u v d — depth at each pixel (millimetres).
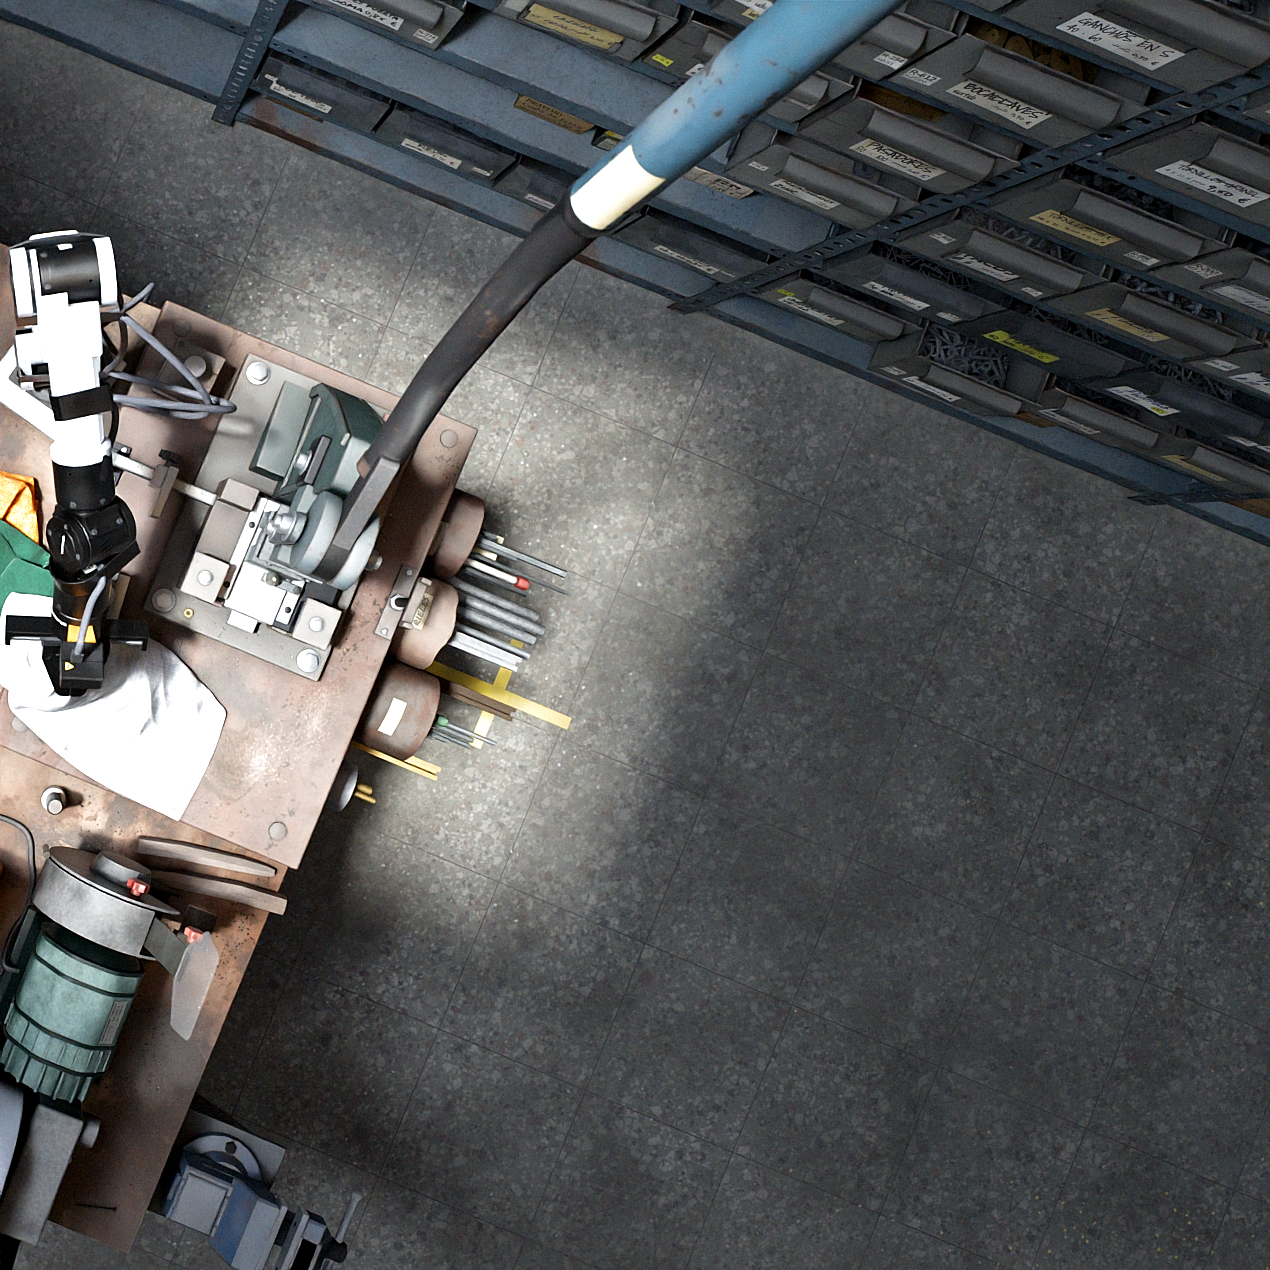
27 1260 2386
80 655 1236
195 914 1440
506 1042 2394
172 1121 1550
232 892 1533
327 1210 2388
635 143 756
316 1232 1552
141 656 1462
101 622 1298
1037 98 1388
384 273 2427
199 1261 2386
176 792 1495
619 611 2412
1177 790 2403
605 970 2397
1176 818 2402
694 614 2412
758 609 2412
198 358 1422
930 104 1536
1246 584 2412
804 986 2396
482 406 2421
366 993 2397
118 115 2434
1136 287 1790
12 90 2435
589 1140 2390
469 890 2401
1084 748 2405
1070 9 1278
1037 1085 2392
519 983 2397
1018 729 2406
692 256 2094
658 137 734
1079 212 1558
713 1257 2385
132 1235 1547
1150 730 2406
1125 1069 2392
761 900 2400
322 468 1259
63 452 1183
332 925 2400
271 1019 2396
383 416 1489
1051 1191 2387
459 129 2201
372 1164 2390
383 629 1499
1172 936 2397
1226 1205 2386
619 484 2417
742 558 2414
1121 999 2395
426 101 2033
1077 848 2401
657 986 2396
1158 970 2396
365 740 1636
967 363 2172
